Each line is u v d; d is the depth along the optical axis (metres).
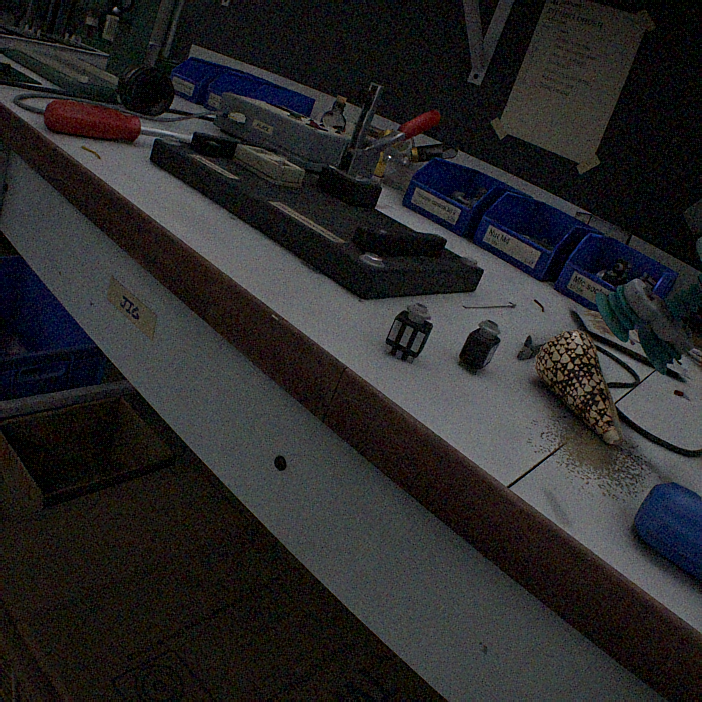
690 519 0.231
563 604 0.236
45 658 0.679
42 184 0.514
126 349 0.444
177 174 0.505
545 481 0.269
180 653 0.771
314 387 0.310
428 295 0.463
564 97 1.049
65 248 0.493
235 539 1.007
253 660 0.805
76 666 0.688
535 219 0.845
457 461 0.261
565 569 0.234
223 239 0.404
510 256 0.711
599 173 1.031
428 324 0.332
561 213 0.822
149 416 1.569
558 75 1.049
